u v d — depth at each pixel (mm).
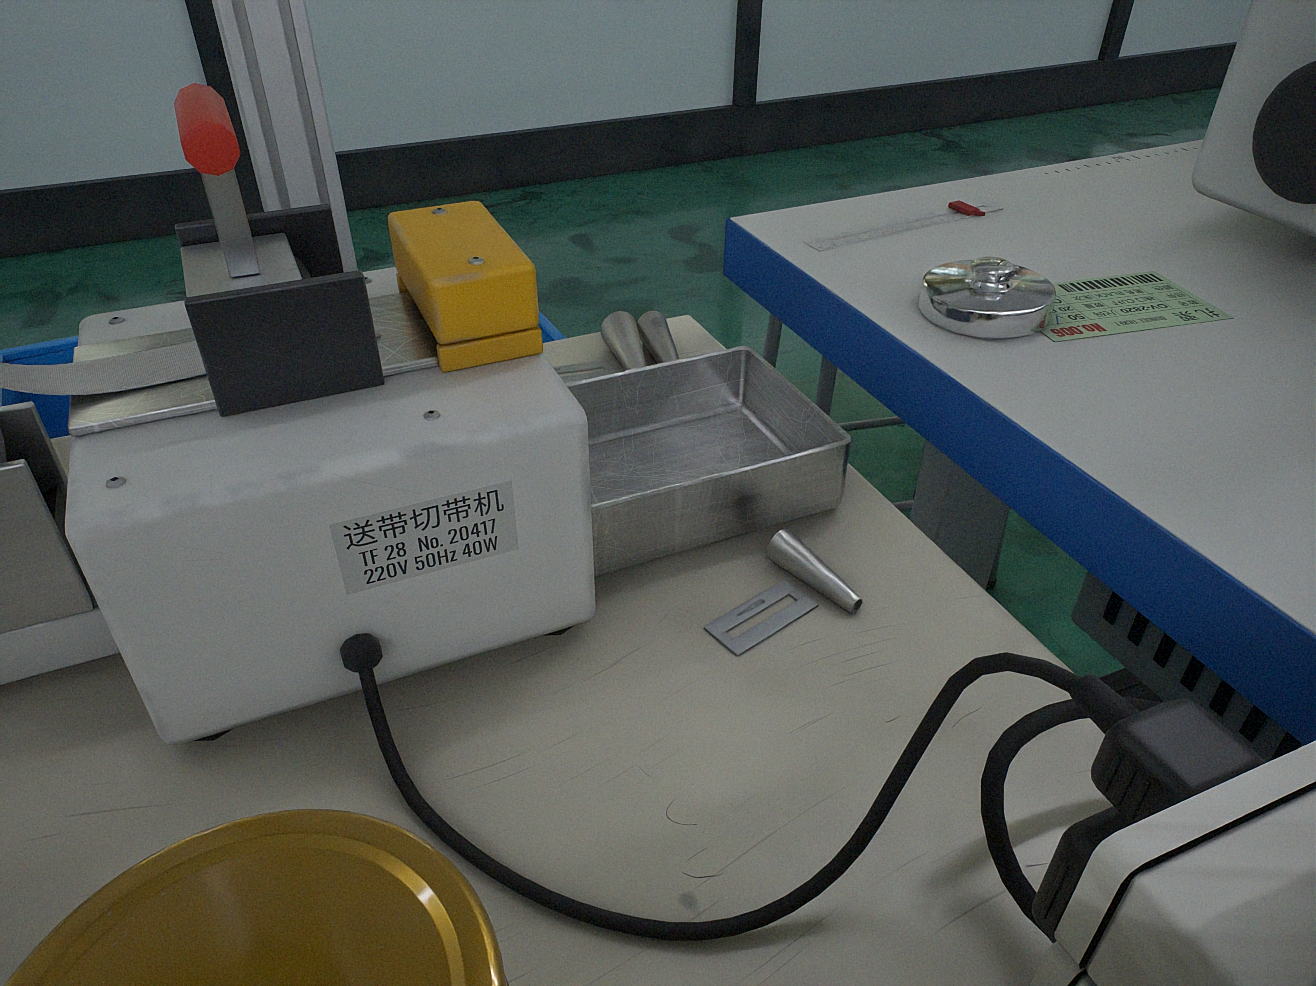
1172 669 568
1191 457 414
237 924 144
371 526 309
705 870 300
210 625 306
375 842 154
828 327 559
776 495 423
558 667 369
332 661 334
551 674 366
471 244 344
